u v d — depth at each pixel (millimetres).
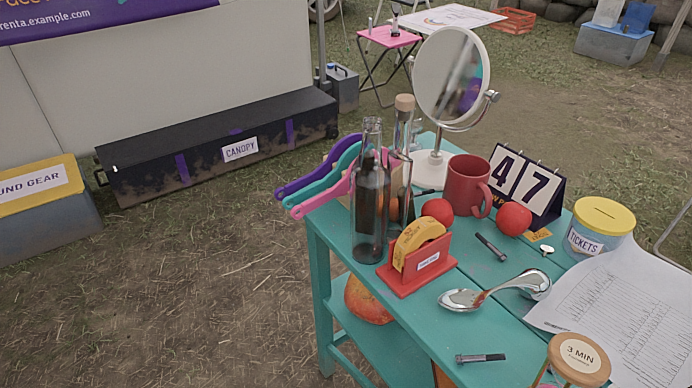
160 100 2212
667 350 595
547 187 756
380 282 698
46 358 1407
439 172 916
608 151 2350
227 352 1412
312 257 1004
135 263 1737
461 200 801
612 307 653
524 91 2981
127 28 1959
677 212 1937
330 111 2398
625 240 727
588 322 631
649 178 2146
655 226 1850
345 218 826
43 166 1885
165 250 1793
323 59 2604
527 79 3144
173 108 2272
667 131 2512
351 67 3386
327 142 2474
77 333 1480
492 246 734
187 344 1438
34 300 1596
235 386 1319
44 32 1727
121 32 1953
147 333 1475
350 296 999
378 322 964
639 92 2936
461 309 649
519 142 2441
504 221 741
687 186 2089
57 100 1946
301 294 1598
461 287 688
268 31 2354
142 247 1810
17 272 1709
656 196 2031
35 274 1699
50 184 1776
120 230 1897
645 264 721
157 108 2224
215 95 2370
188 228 1901
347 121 2673
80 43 1884
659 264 720
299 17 2418
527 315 638
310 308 1547
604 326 626
